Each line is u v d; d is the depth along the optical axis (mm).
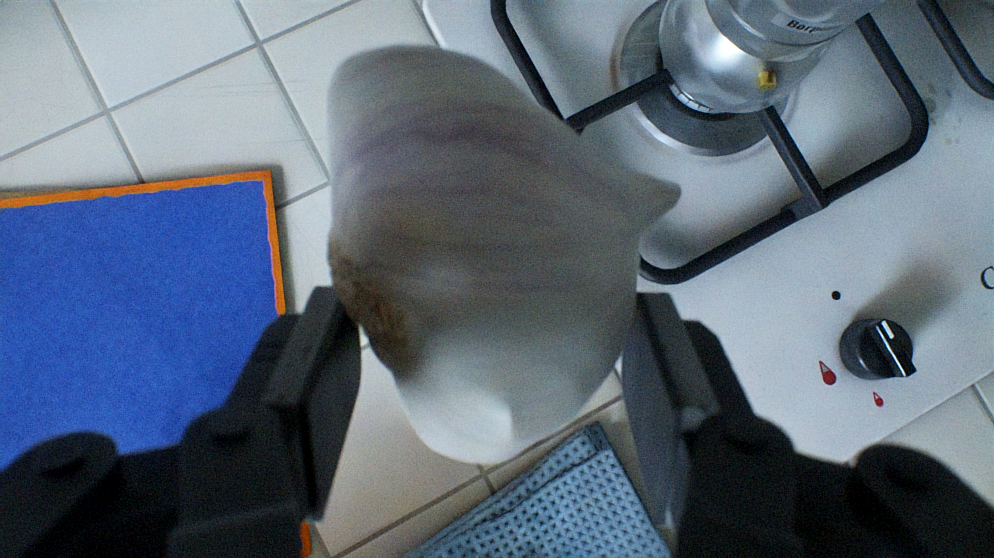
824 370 462
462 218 96
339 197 109
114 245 439
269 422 96
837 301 469
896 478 89
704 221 469
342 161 105
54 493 84
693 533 75
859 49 496
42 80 454
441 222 96
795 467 99
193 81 462
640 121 475
